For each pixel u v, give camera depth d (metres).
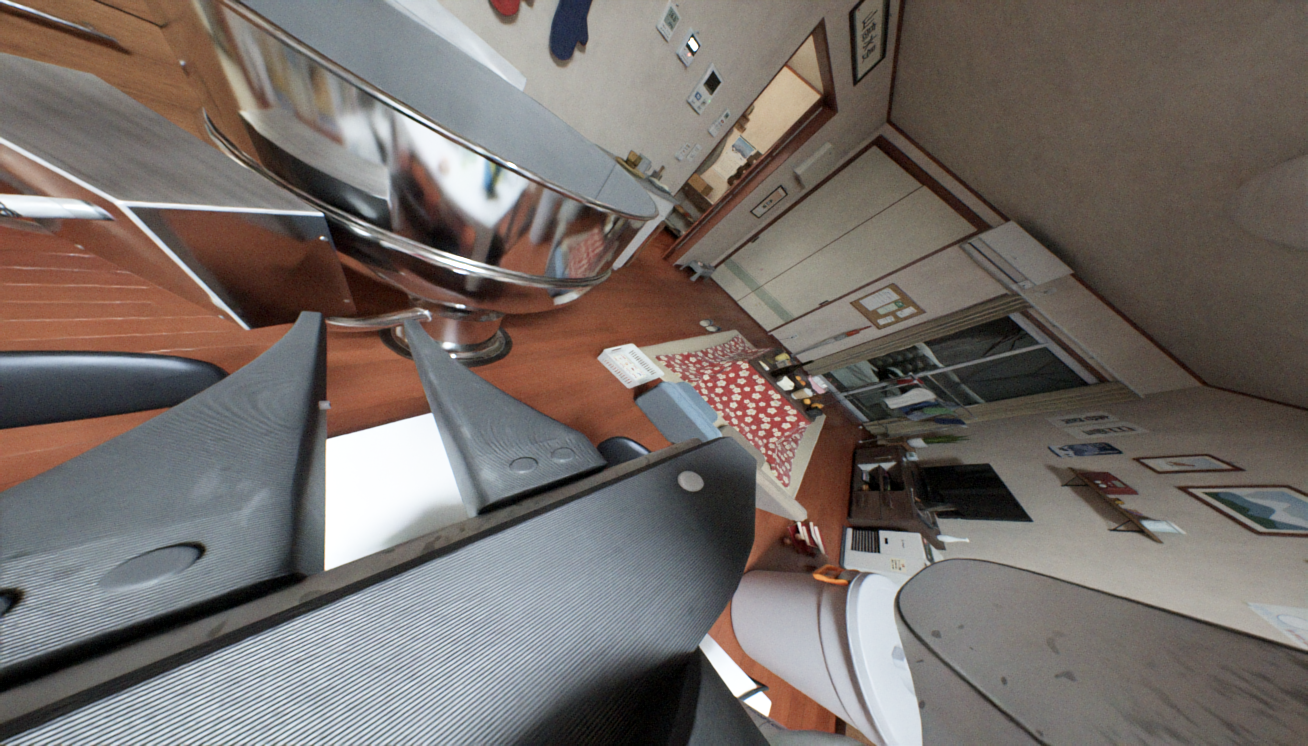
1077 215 1.740
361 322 0.702
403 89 0.564
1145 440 1.903
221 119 0.337
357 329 0.701
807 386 2.125
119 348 0.644
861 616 0.783
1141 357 2.239
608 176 0.740
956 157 2.133
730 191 2.558
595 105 1.296
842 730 1.014
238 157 0.369
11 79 0.252
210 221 0.287
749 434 1.910
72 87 0.276
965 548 1.711
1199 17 0.825
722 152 3.566
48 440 0.530
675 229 4.219
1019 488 1.957
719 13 1.158
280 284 0.390
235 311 0.385
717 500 0.051
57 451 0.528
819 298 3.310
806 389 1.923
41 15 0.486
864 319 3.154
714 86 1.428
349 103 0.284
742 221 3.021
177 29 0.270
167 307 0.730
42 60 0.538
